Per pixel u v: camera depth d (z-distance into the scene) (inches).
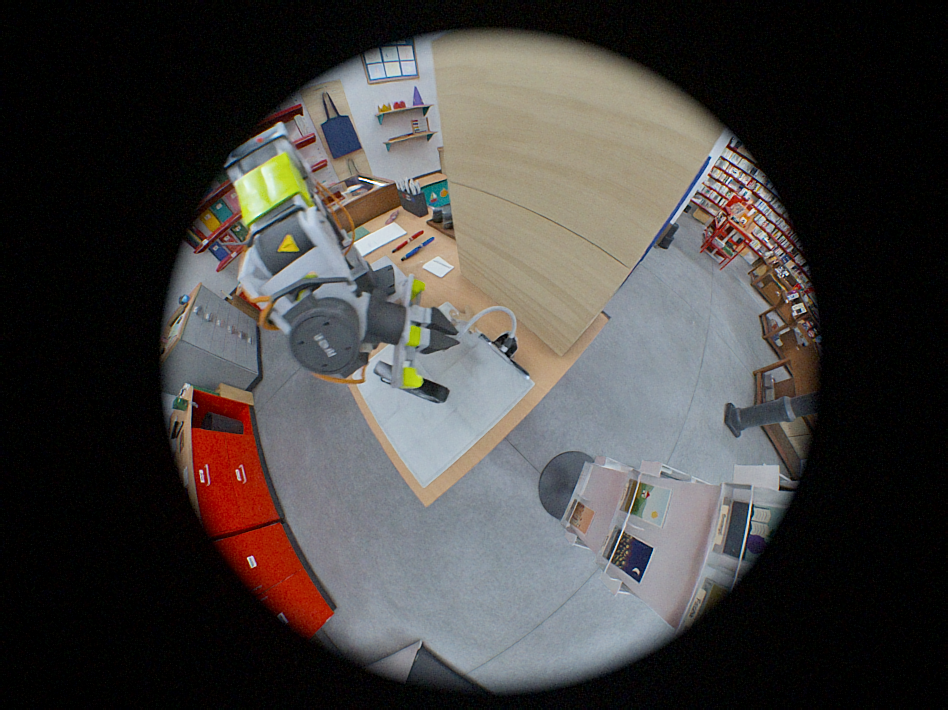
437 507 38.66
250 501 24.67
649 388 51.32
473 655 20.47
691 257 90.50
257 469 32.53
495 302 17.74
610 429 46.54
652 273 76.05
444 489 11.36
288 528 30.73
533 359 15.38
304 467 39.49
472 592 29.44
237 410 38.76
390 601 26.57
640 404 49.25
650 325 61.76
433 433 12.89
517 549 34.55
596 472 26.76
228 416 36.11
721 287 80.02
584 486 27.30
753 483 5.72
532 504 39.29
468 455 12.37
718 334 62.30
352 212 22.94
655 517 12.05
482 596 28.99
